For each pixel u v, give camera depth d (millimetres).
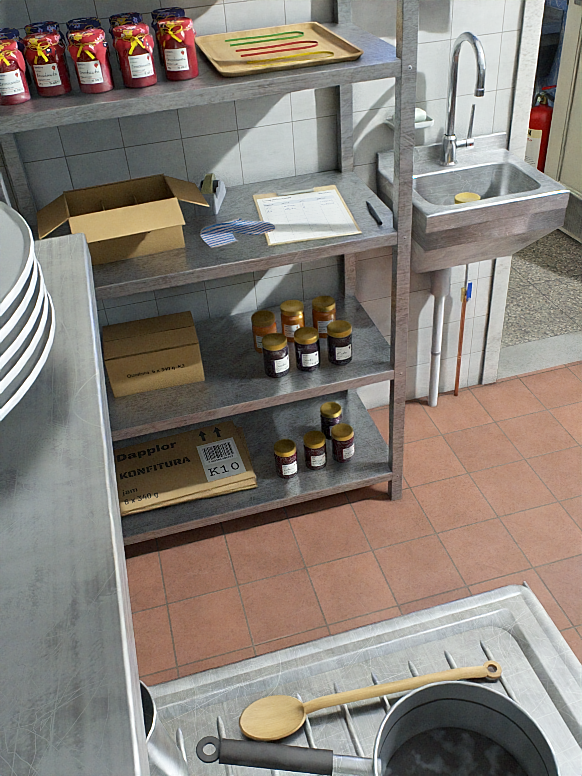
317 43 1623
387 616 1930
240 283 2196
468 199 1926
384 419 2576
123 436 1850
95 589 245
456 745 755
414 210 1888
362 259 2260
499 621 871
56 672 221
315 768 669
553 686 799
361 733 778
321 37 1689
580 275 3284
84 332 377
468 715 750
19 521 273
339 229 1741
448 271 2276
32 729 207
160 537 2206
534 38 1990
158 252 1719
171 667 1854
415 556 2083
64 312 395
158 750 625
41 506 278
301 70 1475
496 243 1973
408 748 756
